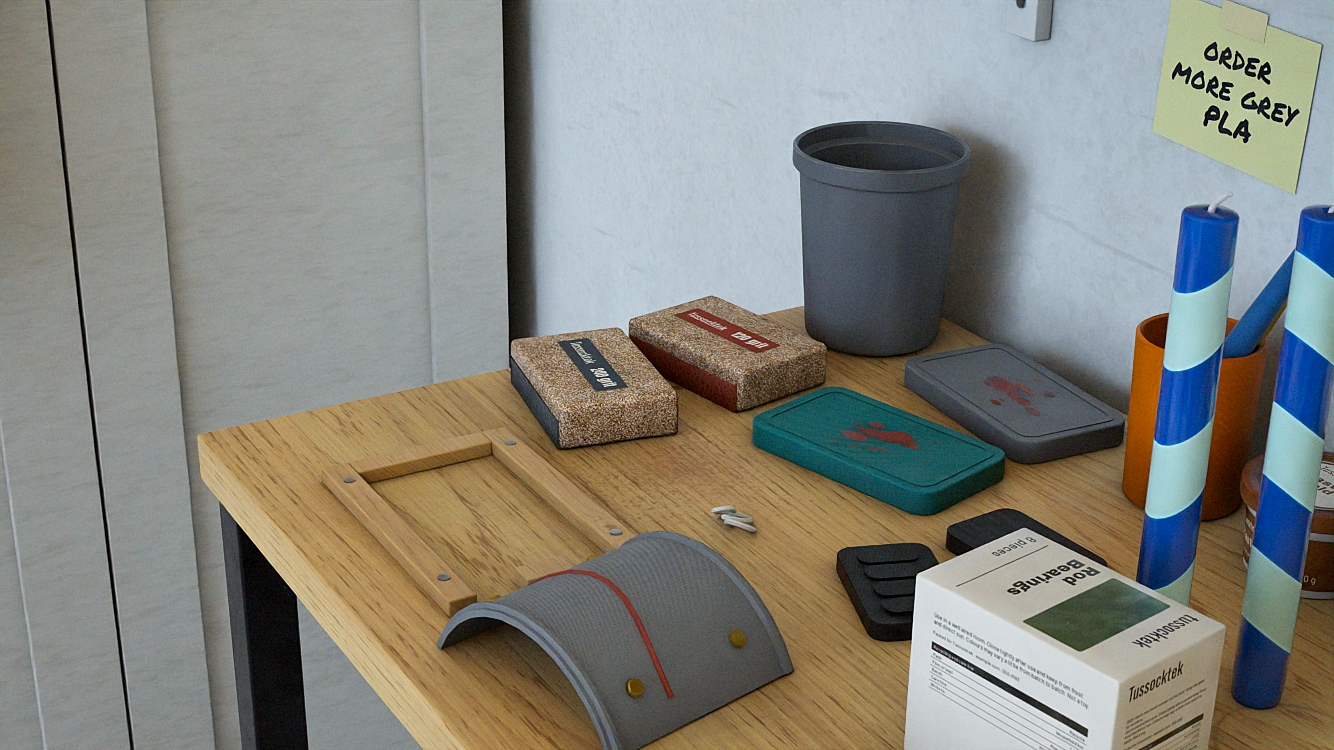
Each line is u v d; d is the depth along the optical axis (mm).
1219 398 917
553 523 936
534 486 965
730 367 1050
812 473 989
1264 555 769
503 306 1698
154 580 1617
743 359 1058
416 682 807
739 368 1047
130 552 1597
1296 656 833
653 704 772
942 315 1215
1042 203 1112
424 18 1565
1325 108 921
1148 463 944
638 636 785
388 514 925
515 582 884
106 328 1519
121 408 1548
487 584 882
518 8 1644
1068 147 1084
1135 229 1050
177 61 1482
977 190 1161
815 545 919
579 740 770
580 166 1601
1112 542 925
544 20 1606
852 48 1242
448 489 967
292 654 1059
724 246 1427
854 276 1102
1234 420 925
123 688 1652
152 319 1536
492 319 1697
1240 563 908
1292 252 872
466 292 1674
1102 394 1099
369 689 1777
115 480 1567
